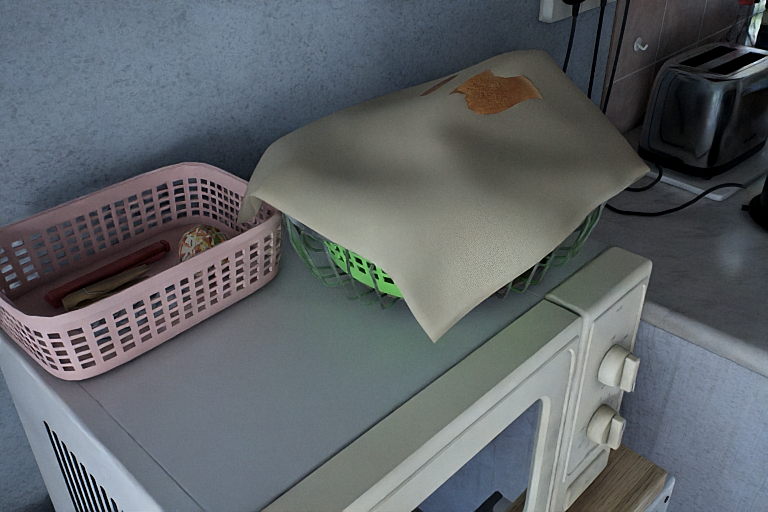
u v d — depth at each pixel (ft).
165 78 2.288
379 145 1.834
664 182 4.316
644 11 4.486
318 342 1.817
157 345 1.810
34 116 2.038
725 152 4.177
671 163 4.294
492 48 3.485
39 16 1.949
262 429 1.568
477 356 1.757
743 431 3.224
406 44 3.036
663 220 3.931
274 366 1.741
